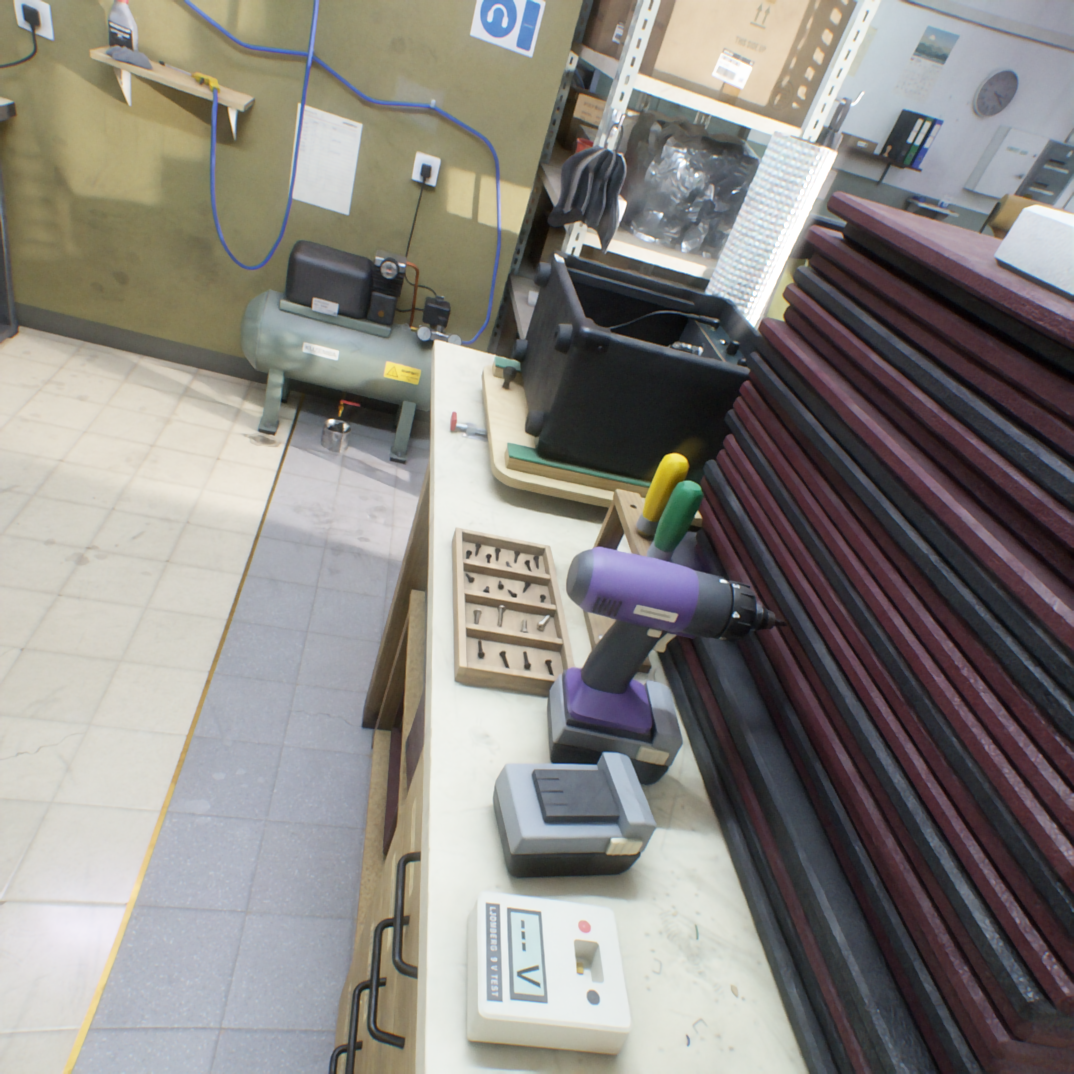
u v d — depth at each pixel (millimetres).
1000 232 4502
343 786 1839
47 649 1921
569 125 3654
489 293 3177
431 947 580
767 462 824
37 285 3033
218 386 3182
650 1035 577
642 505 965
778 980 633
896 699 585
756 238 1390
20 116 2744
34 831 1571
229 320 3155
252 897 1580
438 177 2931
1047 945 456
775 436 812
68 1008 1362
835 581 673
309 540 2544
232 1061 1360
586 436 1100
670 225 2517
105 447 2637
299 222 2977
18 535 2200
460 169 2923
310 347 2867
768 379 822
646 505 881
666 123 2441
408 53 2718
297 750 1883
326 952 1536
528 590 952
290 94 2755
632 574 653
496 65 2757
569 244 2397
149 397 2965
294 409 3212
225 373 3273
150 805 1675
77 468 2506
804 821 658
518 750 753
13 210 2892
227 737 1858
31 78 2692
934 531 568
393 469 3058
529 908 588
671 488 859
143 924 1488
